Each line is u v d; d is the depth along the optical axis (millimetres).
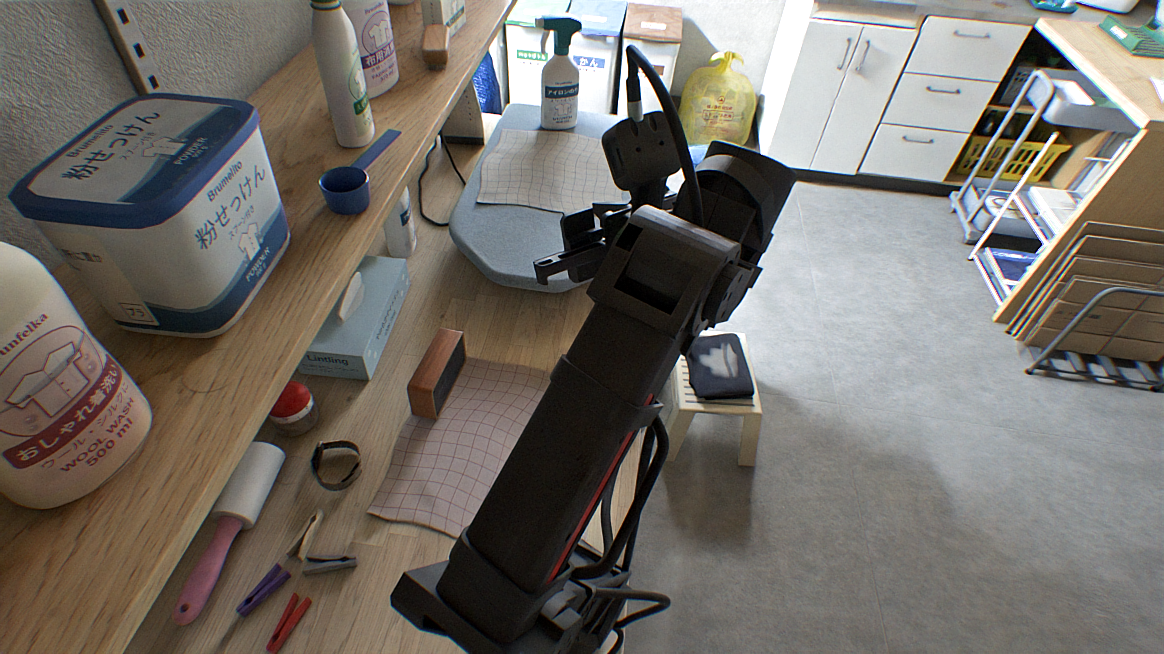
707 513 1749
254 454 801
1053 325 2163
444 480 845
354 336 942
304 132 727
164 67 653
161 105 496
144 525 387
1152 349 2172
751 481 1829
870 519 1765
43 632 343
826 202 2893
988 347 2279
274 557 761
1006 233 2608
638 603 1565
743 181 373
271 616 713
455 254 1182
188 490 405
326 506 811
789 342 2240
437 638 707
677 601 1574
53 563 369
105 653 339
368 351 936
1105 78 1957
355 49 651
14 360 332
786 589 1611
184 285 452
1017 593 1640
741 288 376
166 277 443
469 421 915
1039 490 1865
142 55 608
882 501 1808
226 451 427
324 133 728
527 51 2834
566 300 1110
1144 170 1875
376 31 753
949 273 2571
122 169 432
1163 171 1870
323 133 728
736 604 1577
